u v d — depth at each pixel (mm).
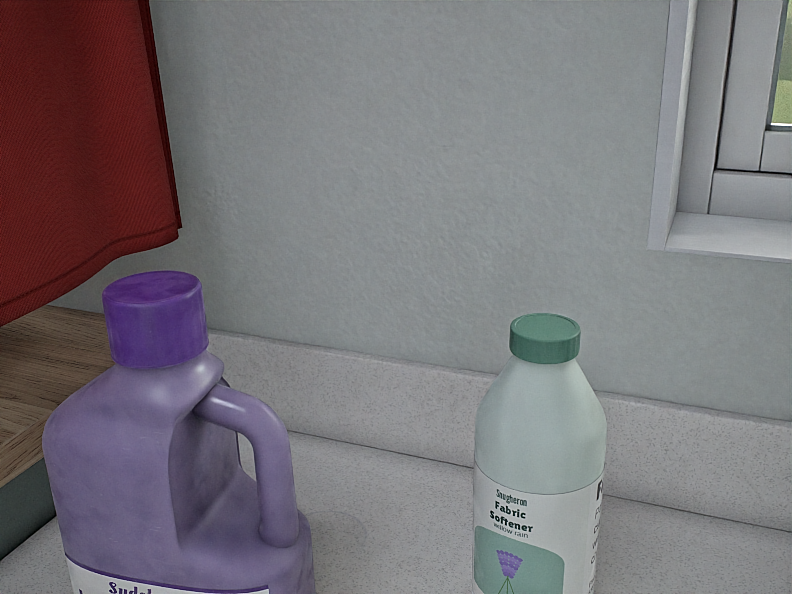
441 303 773
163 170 718
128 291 480
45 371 807
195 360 492
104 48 648
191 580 505
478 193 720
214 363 509
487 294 752
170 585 510
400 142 731
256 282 845
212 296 873
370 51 711
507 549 542
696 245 677
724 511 723
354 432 846
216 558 504
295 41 734
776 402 687
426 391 795
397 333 803
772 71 707
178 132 816
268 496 509
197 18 763
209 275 865
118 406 483
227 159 805
